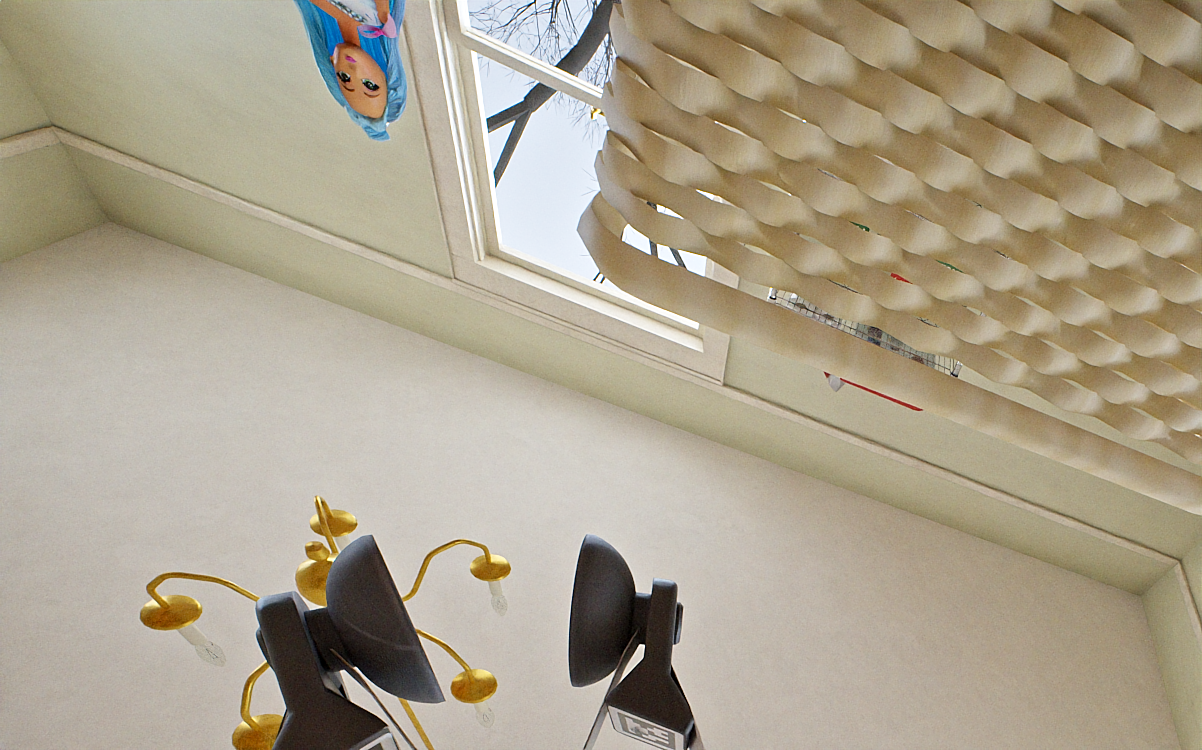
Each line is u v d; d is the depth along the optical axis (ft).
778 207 0.501
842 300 0.549
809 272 0.538
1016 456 9.720
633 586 0.491
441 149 7.187
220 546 6.378
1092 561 11.324
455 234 7.921
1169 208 0.502
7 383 6.575
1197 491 0.676
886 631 9.010
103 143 7.576
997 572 10.760
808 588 8.957
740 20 0.426
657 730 0.445
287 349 8.136
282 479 7.050
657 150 0.478
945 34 0.424
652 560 8.249
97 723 5.190
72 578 5.740
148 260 8.176
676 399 9.564
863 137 0.469
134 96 7.149
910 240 0.514
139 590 5.879
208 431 7.070
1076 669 10.011
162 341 7.540
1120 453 0.649
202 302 8.091
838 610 8.915
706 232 0.525
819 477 10.467
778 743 7.335
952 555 10.590
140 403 6.975
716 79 0.449
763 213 0.504
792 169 0.488
